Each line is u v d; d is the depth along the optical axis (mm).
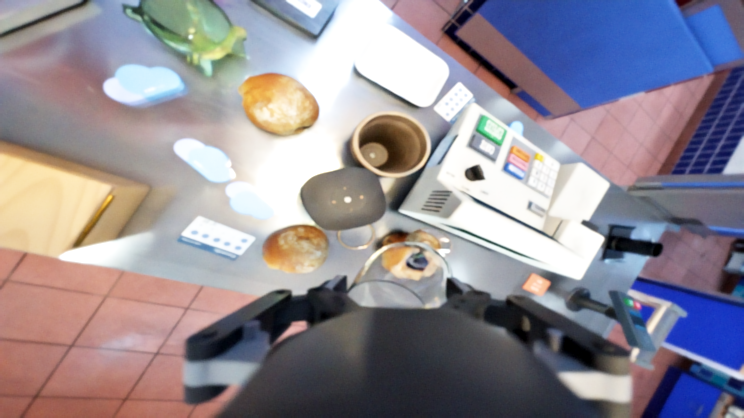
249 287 386
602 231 688
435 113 447
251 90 302
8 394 962
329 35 365
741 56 932
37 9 254
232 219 362
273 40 341
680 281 2847
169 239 339
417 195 362
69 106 284
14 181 224
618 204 692
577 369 72
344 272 438
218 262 365
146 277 1053
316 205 267
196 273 357
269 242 350
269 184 371
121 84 287
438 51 428
